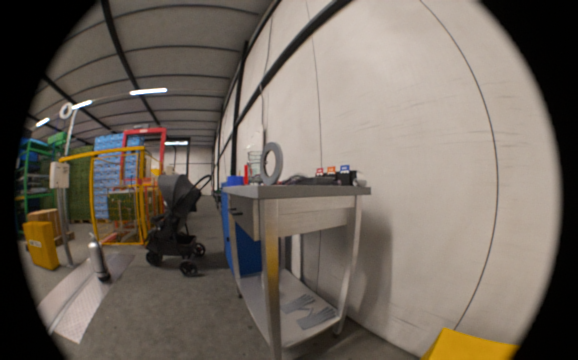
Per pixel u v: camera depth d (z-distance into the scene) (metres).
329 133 1.013
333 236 1.028
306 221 0.546
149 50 2.324
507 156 0.148
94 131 5.089
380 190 0.718
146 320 0.571
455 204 0.386
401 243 0.610
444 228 0.427
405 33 0.358
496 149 0.192
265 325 0.637
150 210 2.495
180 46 2.824
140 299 0.740
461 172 0.354
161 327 0.577
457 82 0.262
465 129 0.304
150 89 4.537
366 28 0.542
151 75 3.658
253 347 0.625
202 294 1.063
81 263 0.649
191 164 16.736
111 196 1.484
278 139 1.696
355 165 0.850
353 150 0.852
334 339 0.676
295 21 1.203
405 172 0.590
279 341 0.474
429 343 0.336
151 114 6.467
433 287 0.429
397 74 0.511
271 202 0.427
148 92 4.684
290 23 1.308
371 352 0.515
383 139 0.673
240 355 0.552
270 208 0.427
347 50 0.734
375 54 0.575
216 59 4.140
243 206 0.555
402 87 0.513
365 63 0.654
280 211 0.451
